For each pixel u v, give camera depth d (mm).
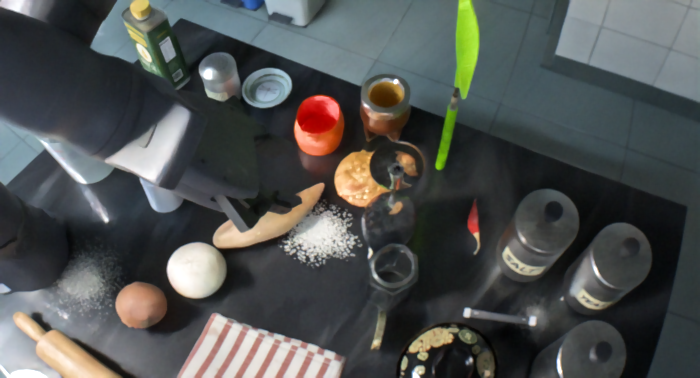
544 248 497
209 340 644
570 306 504
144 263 777
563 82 1673
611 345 363
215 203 457
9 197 724
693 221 1037
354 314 622
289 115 939
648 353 391
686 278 922
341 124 842
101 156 404
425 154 789
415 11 2219
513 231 547
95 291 754
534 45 1857
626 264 425
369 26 2232
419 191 741
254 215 457
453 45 2004
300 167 846
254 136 527
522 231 527
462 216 681
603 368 347
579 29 1538
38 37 370
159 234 815
